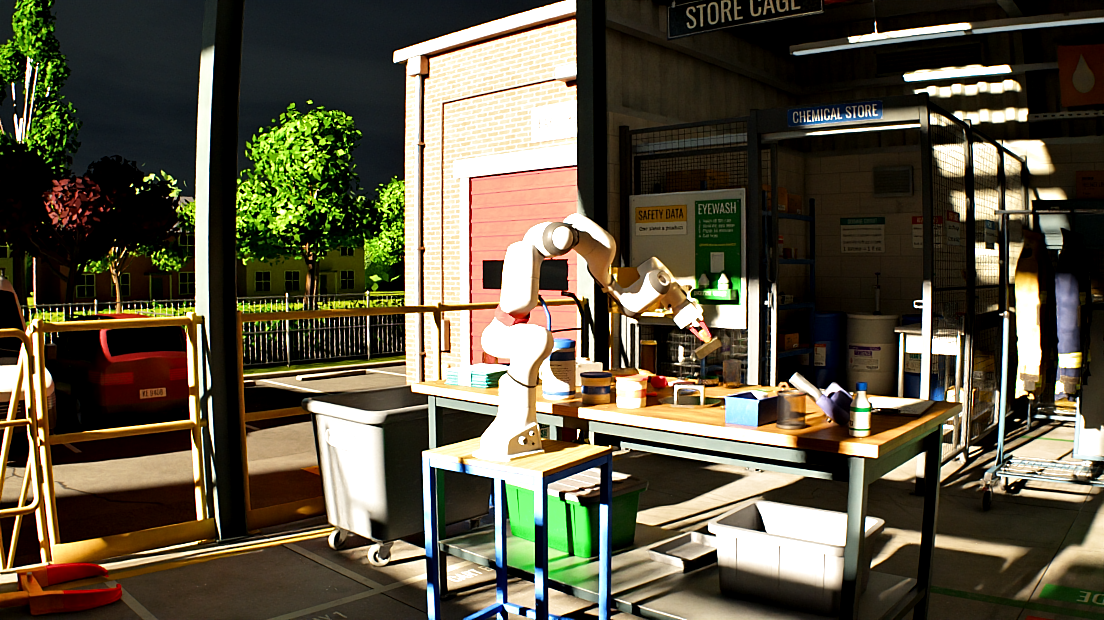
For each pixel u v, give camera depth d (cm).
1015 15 608.5
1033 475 398.5
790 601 245.7
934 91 725.0
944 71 705.2
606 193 581.5
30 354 307.2
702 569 284.4
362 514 351.7
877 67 755.9
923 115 439.4
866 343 708.1
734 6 489.9
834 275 790.3
